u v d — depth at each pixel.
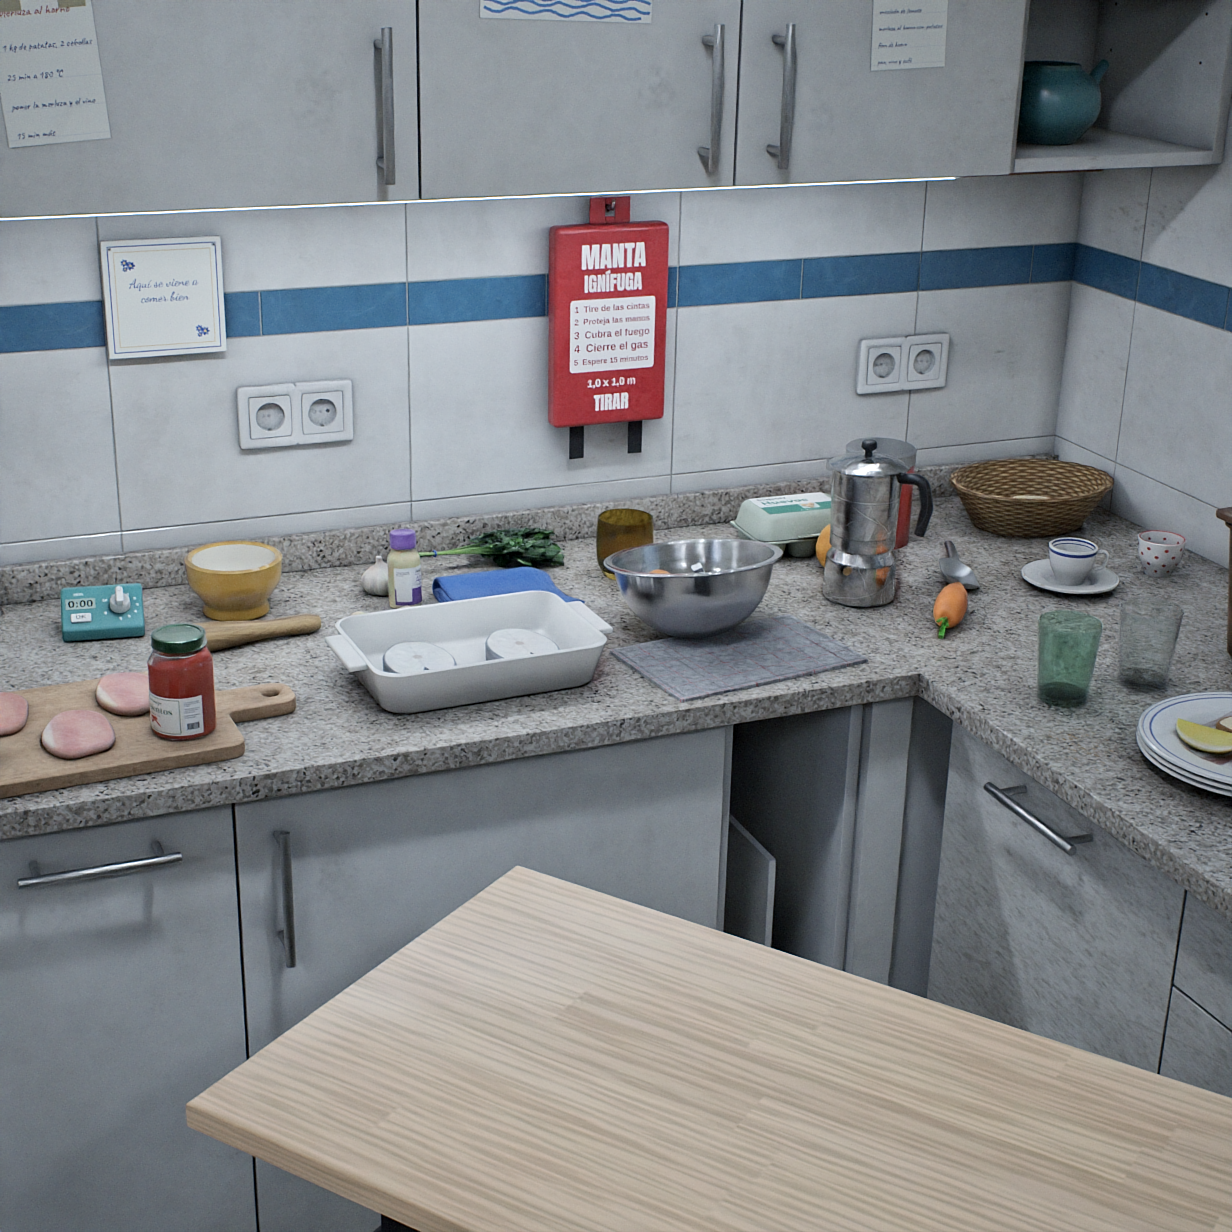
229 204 2.089
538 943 1.696
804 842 2.544
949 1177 1.402
